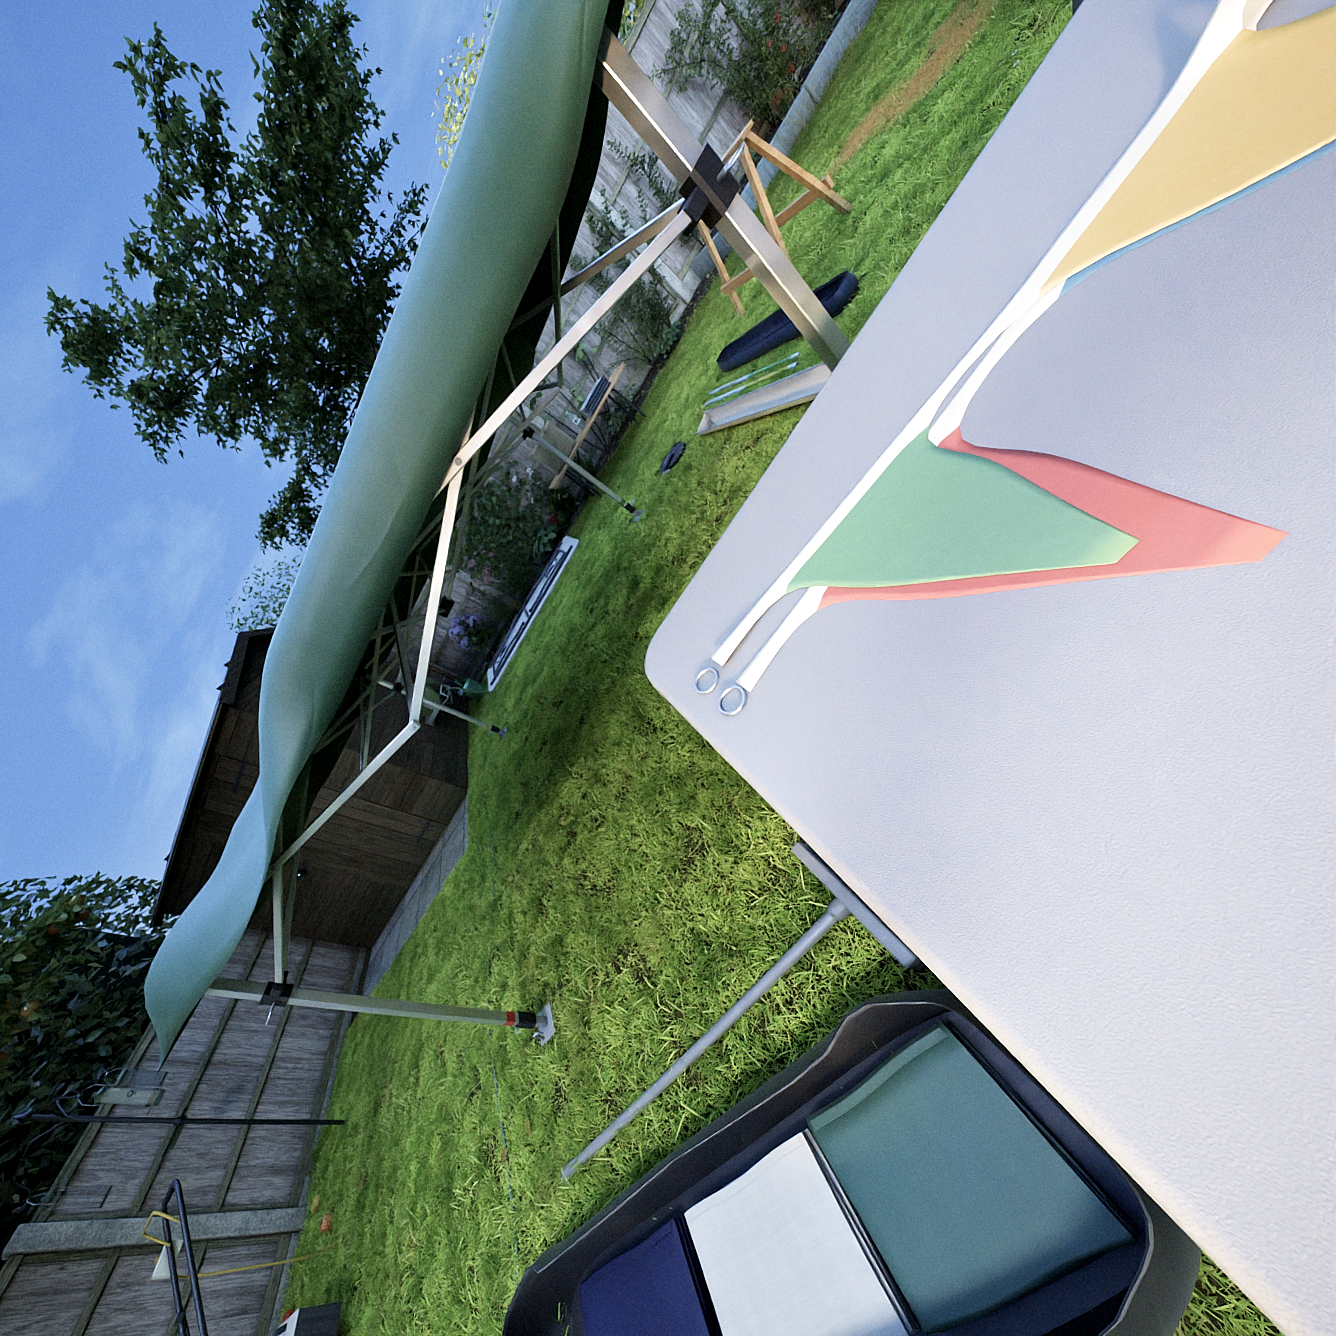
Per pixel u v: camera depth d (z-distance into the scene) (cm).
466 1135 144.6
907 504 28.8
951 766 20.5
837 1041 65.2
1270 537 14.5
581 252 360.6
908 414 31.9
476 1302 109.8
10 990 187.8
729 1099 79.0
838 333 60.6
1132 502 18.4
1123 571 17.7
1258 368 16.4
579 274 82.1
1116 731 16.1
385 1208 168.1
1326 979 10.6
